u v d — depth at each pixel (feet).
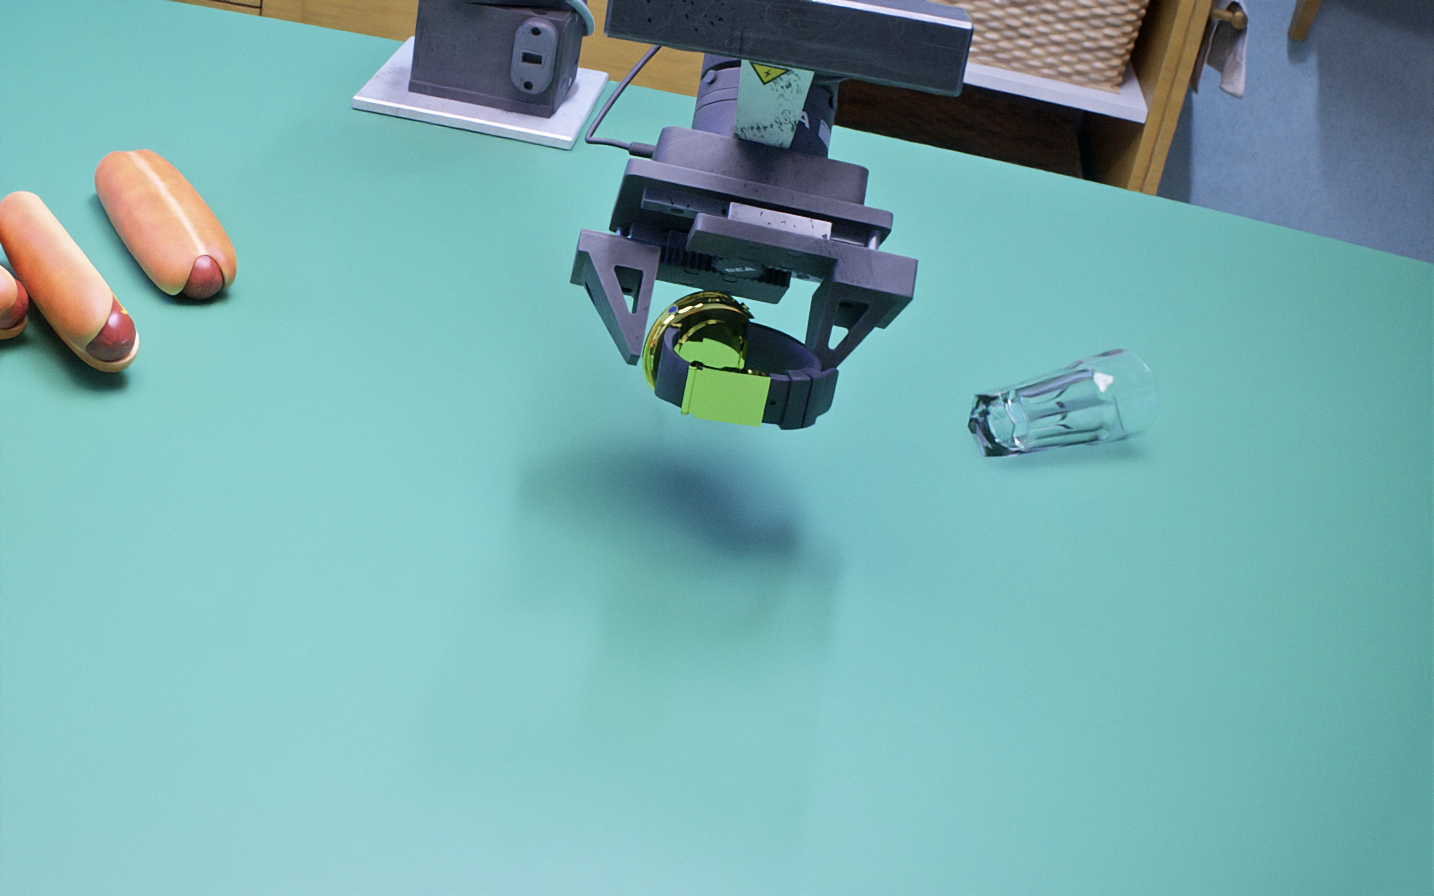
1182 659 2.286
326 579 2.236
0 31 3.909
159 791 1.866
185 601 2.162
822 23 1.910
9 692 1.974
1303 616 2.410
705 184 2.209
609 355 2.855
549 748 2.001
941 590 2.369
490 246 3.170
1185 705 2.196
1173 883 1.899
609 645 2.182
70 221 3.069
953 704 2.151
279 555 2.269
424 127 3.652
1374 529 2.654
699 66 7.704
